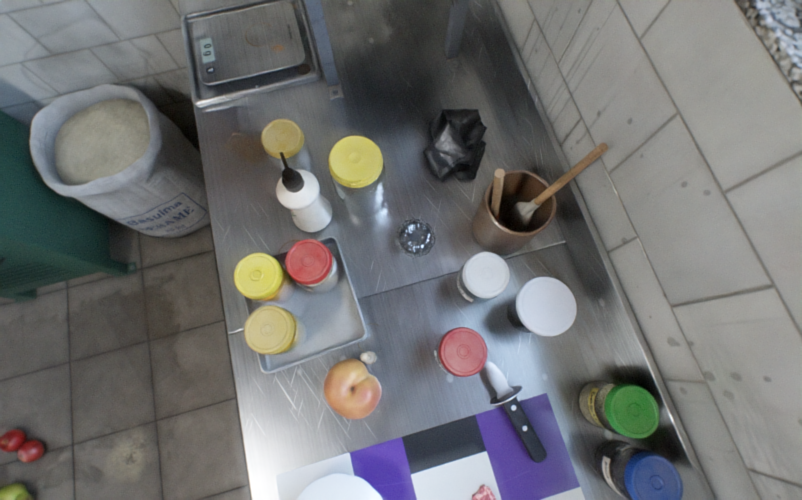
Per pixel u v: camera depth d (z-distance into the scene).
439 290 0.694
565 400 0.643
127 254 1.623
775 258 0.365
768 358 0.398
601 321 0.668
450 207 0.739
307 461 0.618
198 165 1.470
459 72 0.825
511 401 0.618
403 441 0.625
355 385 0.589
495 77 0.821
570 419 0.635
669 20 0.409
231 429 1.437
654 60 0.440
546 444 0.623
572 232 0.686
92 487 1.384
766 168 0.352
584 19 0.535
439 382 0.651
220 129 0.786
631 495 0.522
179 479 1.391
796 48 0.314
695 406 0.520
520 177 0.630
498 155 0.770
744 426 0.449
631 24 0.460
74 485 1.388
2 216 1.104
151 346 1.519
